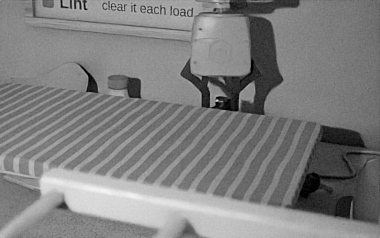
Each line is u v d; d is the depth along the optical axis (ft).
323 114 3.805
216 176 2.455
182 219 1.255
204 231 1.268
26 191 3.089
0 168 2.623
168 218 1.288
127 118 3.073
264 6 3.709
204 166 2.544
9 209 2.908
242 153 2.682
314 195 3.117
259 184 2.394
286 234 1.206
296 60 3.751
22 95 3.389
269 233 1.218
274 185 2.388
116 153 2.652
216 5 3.198
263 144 2.786
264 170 2.519
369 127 3.733
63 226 2.771
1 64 4.504
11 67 4.483
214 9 3.767
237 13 3.252
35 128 2.914
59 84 4.275
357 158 3.576
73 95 3.408
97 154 2.637
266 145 2.776
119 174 2.452
